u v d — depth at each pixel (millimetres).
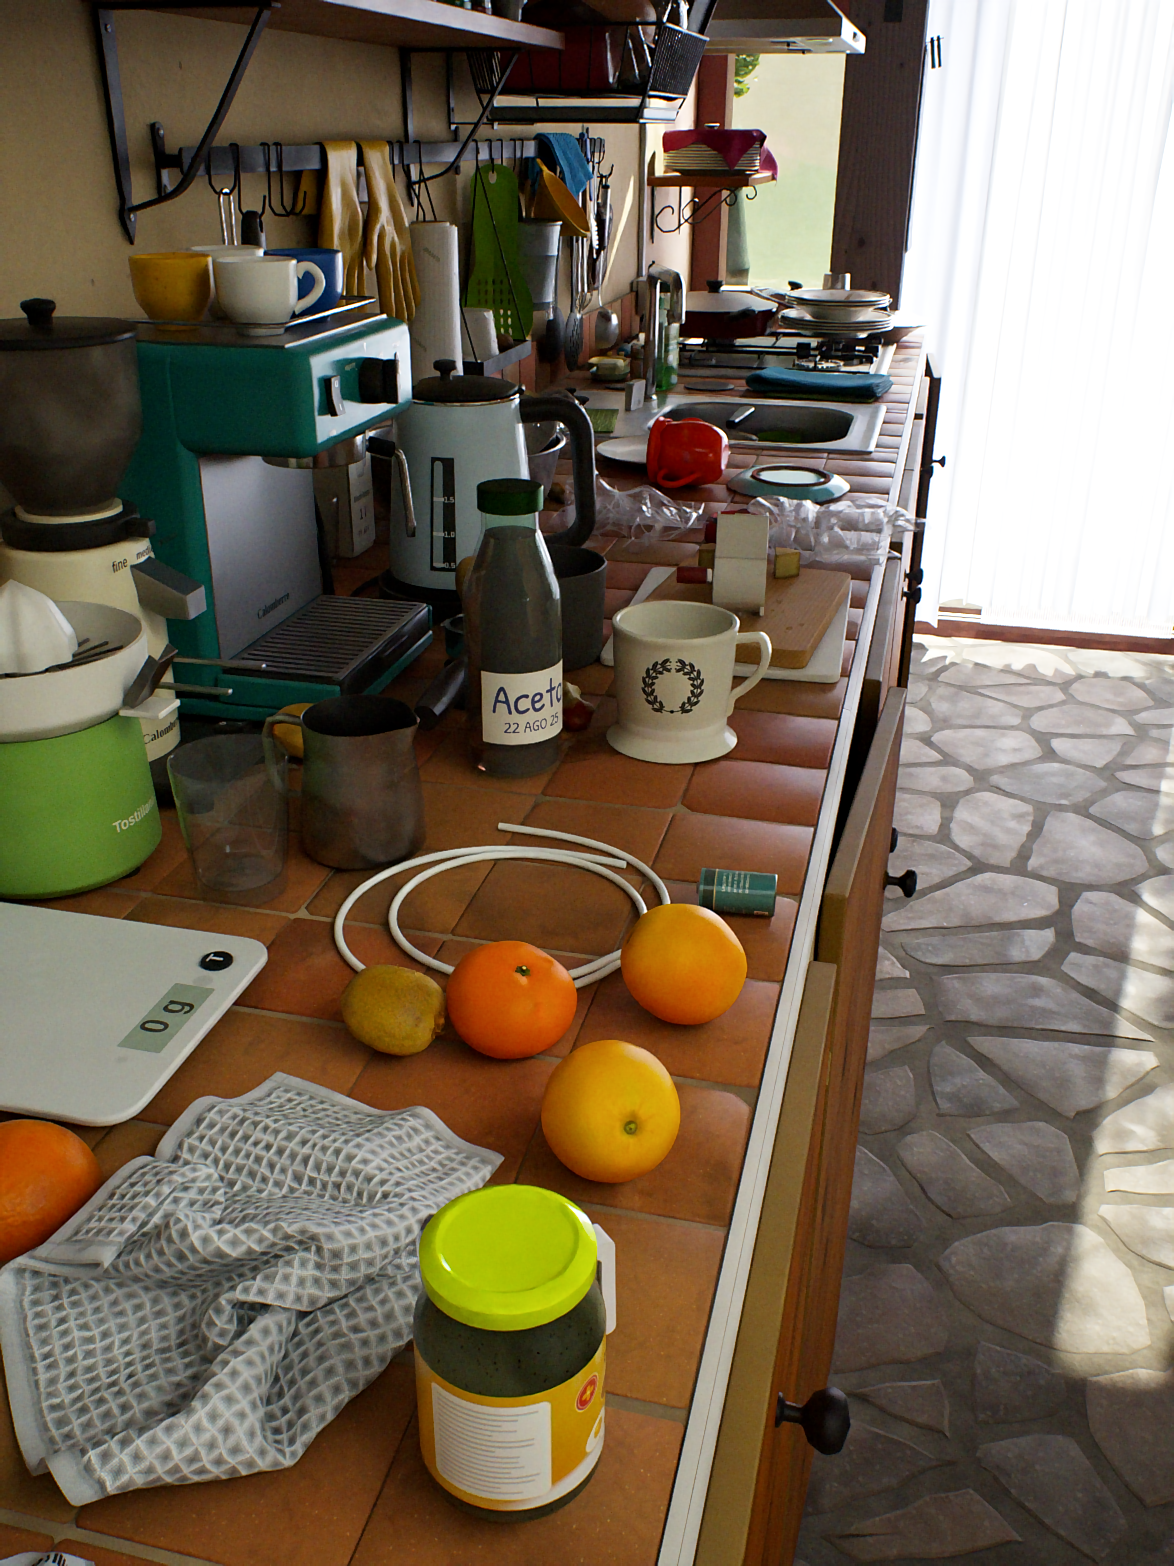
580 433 1378
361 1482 506
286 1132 641
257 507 1147
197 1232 550
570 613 1232
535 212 2301
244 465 1117
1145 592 3926
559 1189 645
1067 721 3544
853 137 3367
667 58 1943
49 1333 563
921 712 3595
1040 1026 2334
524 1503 472
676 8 2102
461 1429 461
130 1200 596
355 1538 485
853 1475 1553
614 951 836
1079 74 3442
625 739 1097
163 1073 694
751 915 871
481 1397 451
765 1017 771
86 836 864
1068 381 3726
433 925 860
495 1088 714
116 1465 480
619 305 3149
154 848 918
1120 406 3720
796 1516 1371
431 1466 484
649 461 1887
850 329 2959
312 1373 528
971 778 3229
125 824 884
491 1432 457
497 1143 675
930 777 3232
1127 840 2953
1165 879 2795
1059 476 3830
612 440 2117
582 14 1945
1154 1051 2275
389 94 1814
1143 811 3075
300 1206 589
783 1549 1240
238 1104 677
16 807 841
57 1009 743
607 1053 631
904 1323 1751
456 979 732
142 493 1057
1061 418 3769
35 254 1150
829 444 2169
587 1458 482
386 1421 530
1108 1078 2206
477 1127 686
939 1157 2035
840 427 2436
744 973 748
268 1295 537
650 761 1080
